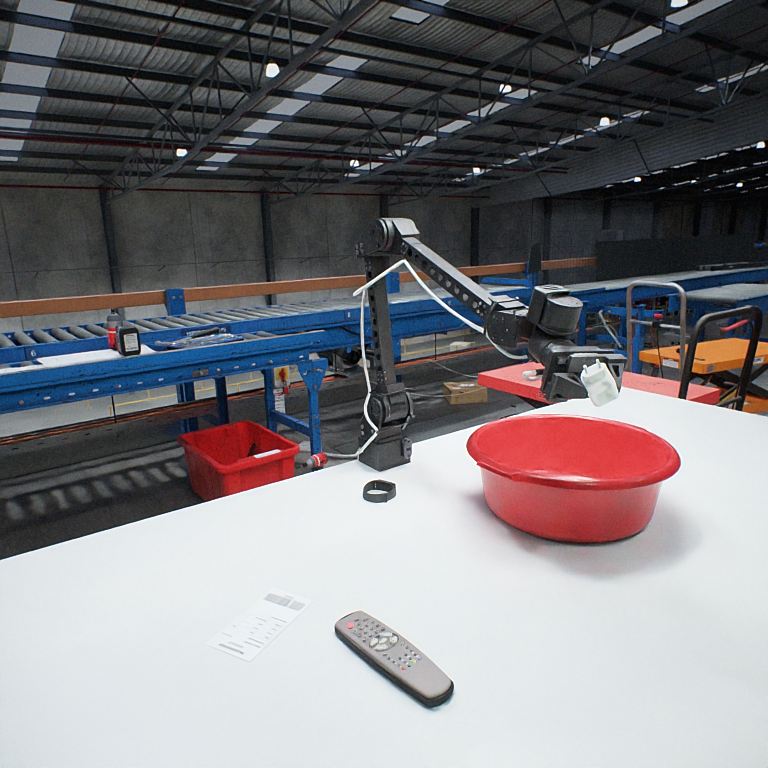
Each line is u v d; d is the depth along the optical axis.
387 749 0.649
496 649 0.799
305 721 0.690
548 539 1.078
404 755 0.642
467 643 0.812
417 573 0.981
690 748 0.642
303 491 1.307
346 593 0.932
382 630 0.812
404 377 5.036
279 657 0.795
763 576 0.950
